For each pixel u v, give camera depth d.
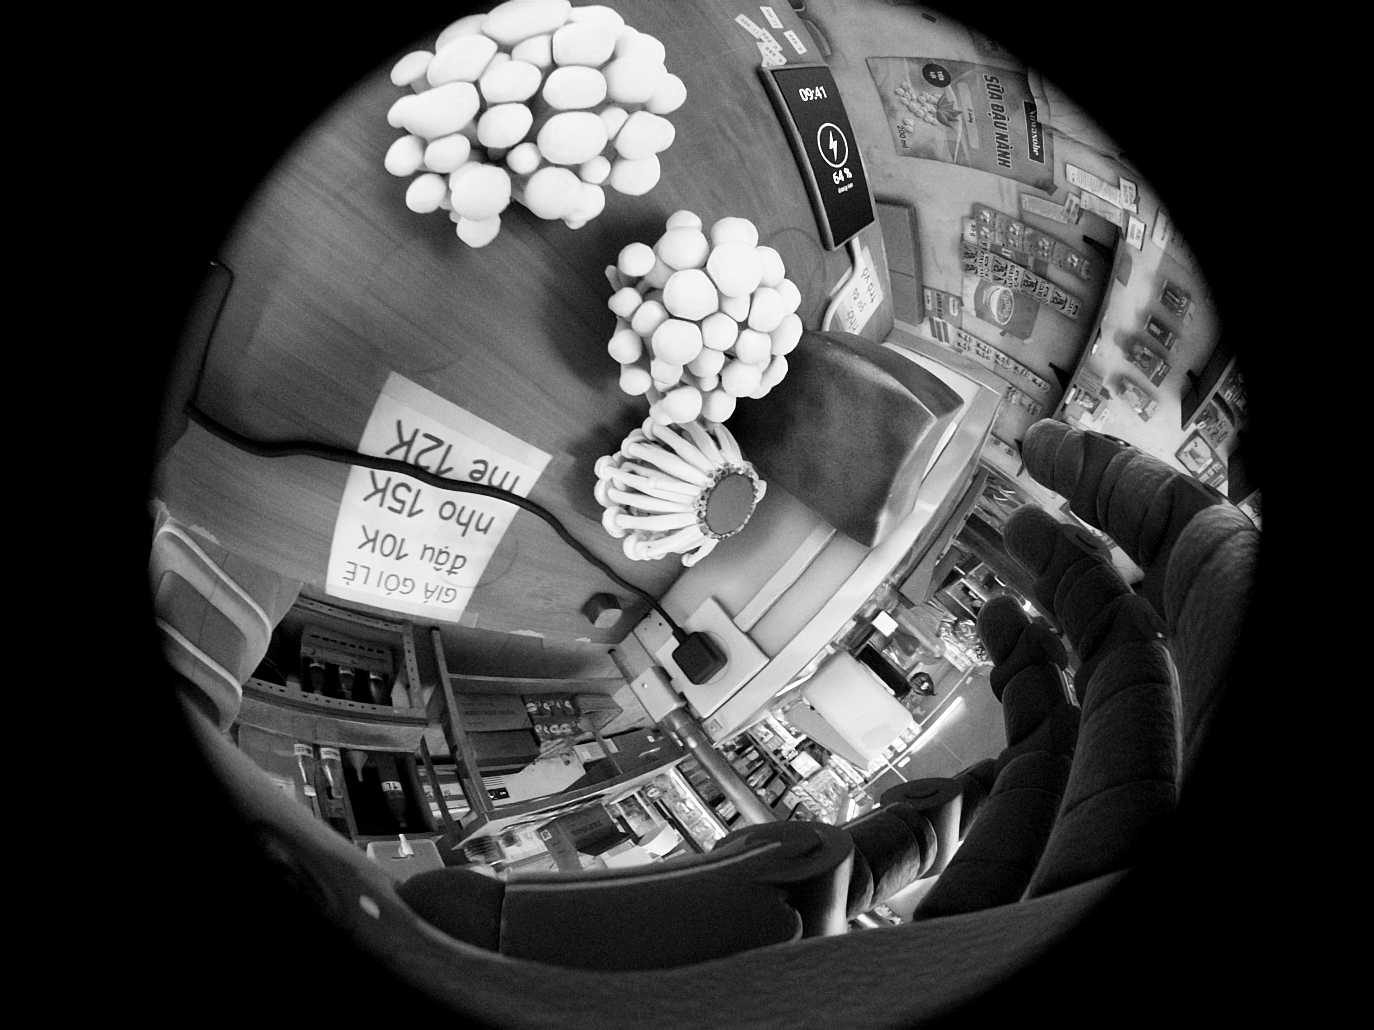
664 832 1.100
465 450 0.149
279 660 0.373
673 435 0.183
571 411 0.178
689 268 0.103
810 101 0.096
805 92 0.089
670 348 0.112
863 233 0.210
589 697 1.559
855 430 0.180
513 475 0.176
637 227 0.131
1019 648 0.050
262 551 0.074
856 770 2.730
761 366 0.148
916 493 0.220
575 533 0.232
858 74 0.283
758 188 0.144
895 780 3.587
